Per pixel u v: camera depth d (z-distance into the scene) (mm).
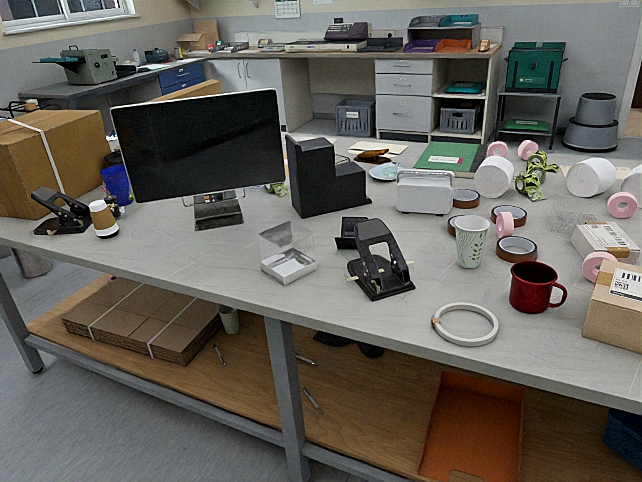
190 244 1329
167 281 1173
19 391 1950
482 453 1325
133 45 4836
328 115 5305
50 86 4032
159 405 1837
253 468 1572
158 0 5026
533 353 870
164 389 1650
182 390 1620
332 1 4698
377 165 1772
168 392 1636
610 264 947
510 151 1811
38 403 1885
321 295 1075
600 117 3807
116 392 1912
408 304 1024
